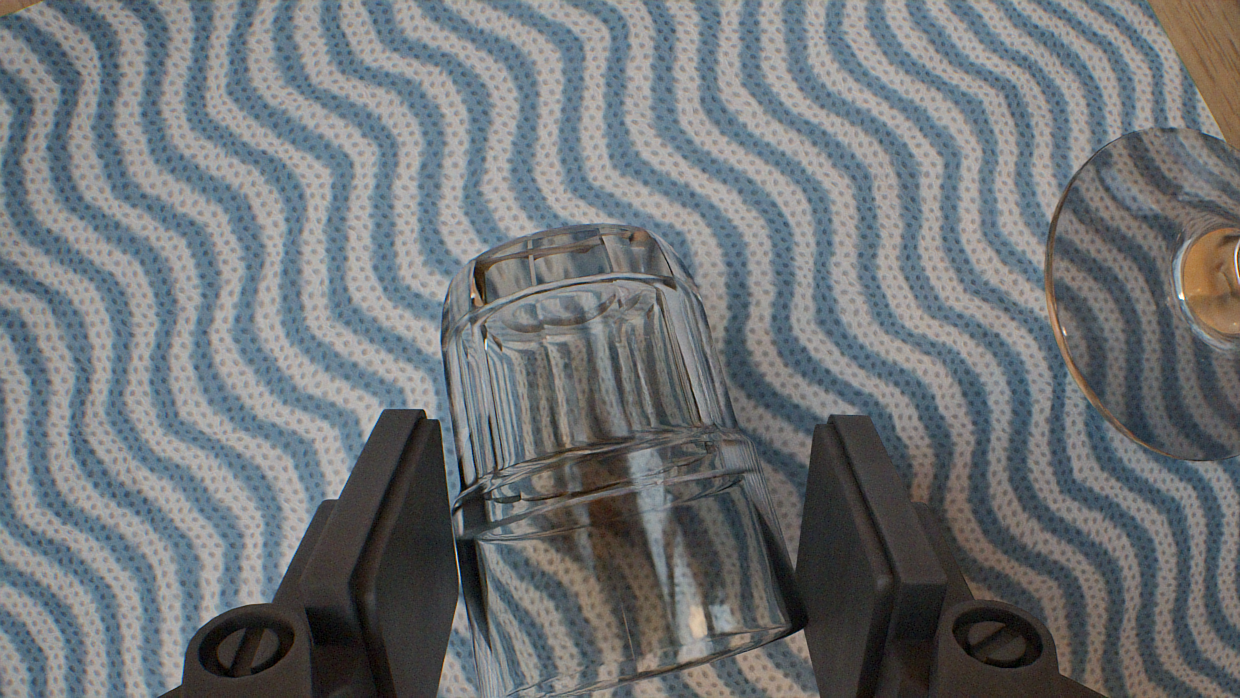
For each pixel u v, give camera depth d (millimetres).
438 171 141
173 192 132
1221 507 173
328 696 78
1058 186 163
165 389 133
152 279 132
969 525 162
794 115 153
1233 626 175
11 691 130
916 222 158
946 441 161
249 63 133
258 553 138
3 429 128
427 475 106
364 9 137
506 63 142
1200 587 173
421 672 102
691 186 149
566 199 146
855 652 100
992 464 163
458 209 142
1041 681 83
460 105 141
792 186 154
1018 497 164
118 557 133
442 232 142
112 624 133
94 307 130
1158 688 172
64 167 128
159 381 133
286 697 70
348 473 141
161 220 132
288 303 137
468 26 141
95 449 131
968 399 162
